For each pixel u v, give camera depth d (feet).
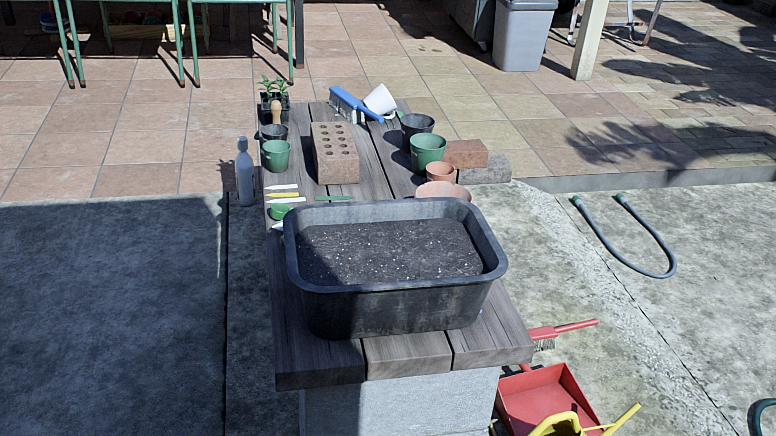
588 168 9.388
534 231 7.944
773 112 11.492
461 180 8.728
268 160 5.737
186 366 5.824
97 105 10.231
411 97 11.219
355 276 4.063
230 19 12.824
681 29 15.487
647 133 10.497
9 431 5.172
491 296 4.541
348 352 4.016
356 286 3.773
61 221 7.575
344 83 11.569
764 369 6.622
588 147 9.957
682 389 6.140
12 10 13.029
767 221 9.007
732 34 15.318
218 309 6.468
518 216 8.209
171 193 8.212
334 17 14.815
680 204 9.264
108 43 11.962
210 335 6.161
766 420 6.073
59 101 10.272
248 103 10.626
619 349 6.310
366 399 4.212
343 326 4.005
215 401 5.515
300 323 4.208
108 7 14.438
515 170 9.219
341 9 15.367
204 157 9.035
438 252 4.322
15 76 10.982
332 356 3.980
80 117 9.848
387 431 4.423
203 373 5.766
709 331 7.051
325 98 10.970
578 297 6.934
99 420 5.298
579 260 7.651
